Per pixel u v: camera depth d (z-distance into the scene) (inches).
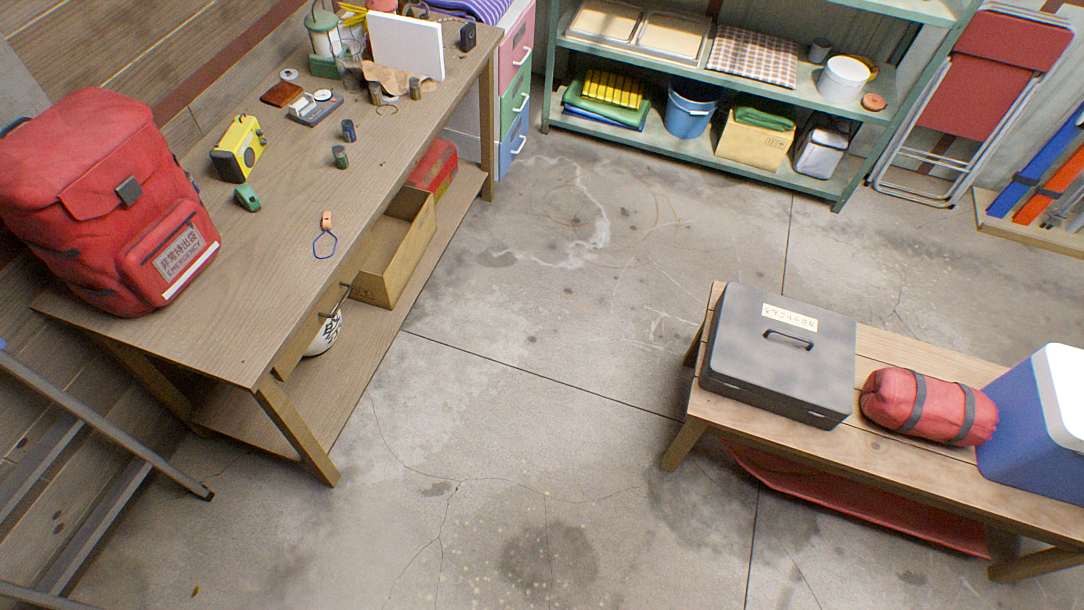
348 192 59.77
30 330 51.08
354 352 76.85
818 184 105.75
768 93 93.72
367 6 68.54
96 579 65.80
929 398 58.19
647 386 84.36
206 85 61.78
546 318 90.15
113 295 46.26
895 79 97.60
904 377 59.27
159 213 46.40
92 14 47.91
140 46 53.06
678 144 109.86
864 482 63.06
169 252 46.71
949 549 73.32
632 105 109.00
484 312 90.12
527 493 74.50
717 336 62.86
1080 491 56.48
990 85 95.07
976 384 66.52
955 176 113.01
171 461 74.10
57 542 60.70
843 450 60.91
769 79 93.59
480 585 67.98
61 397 50.32
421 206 86.56
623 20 102.63
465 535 71.11
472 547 70.35
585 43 98.07
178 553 67.95
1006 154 106.49
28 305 50.23
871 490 77.09
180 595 65.44
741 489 76.36
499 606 66.82
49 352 53.50
